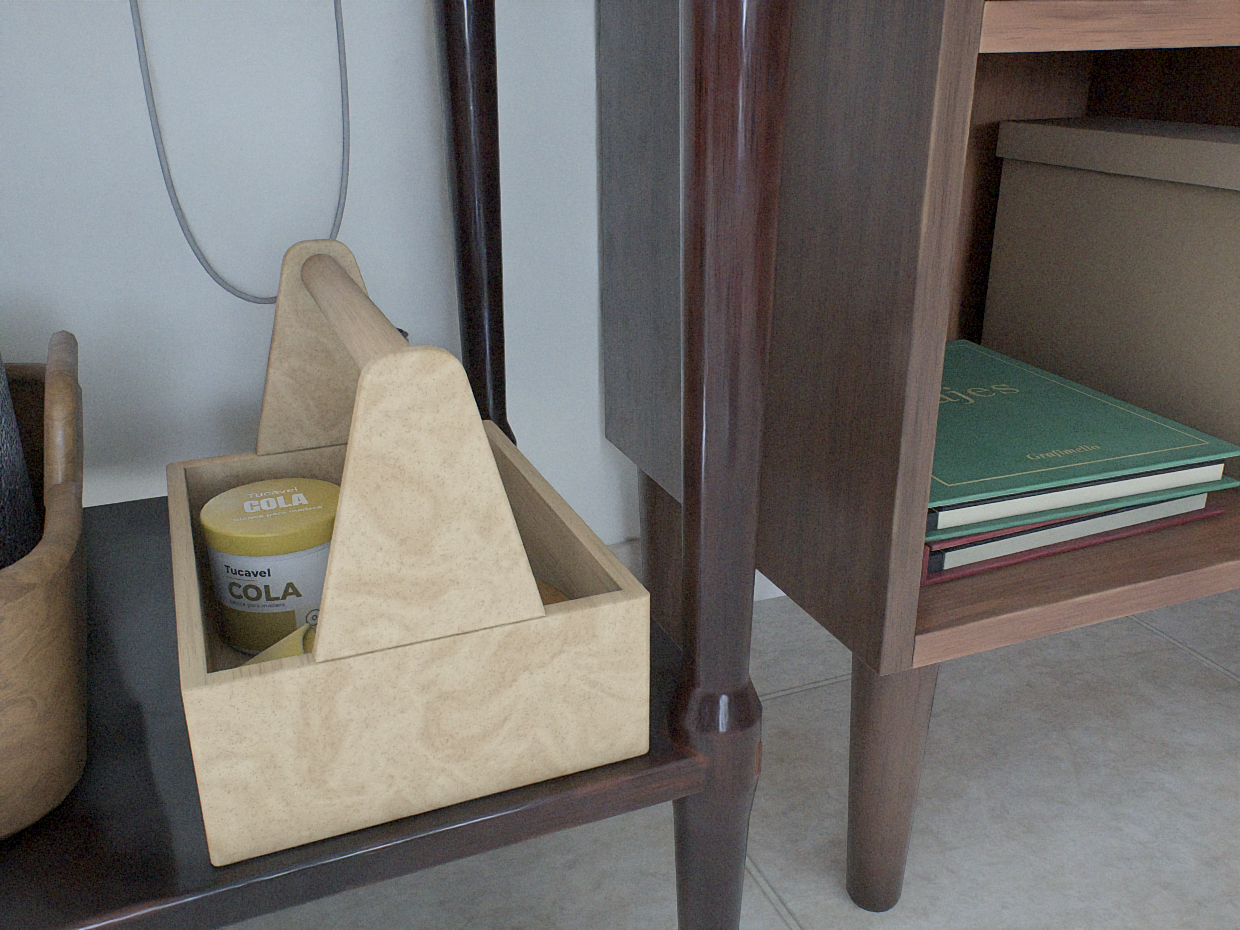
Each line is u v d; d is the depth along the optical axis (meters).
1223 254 0.654
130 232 0.658
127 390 0.688
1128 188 0.711
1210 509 0.636
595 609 0.392
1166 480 0.605
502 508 0.364
